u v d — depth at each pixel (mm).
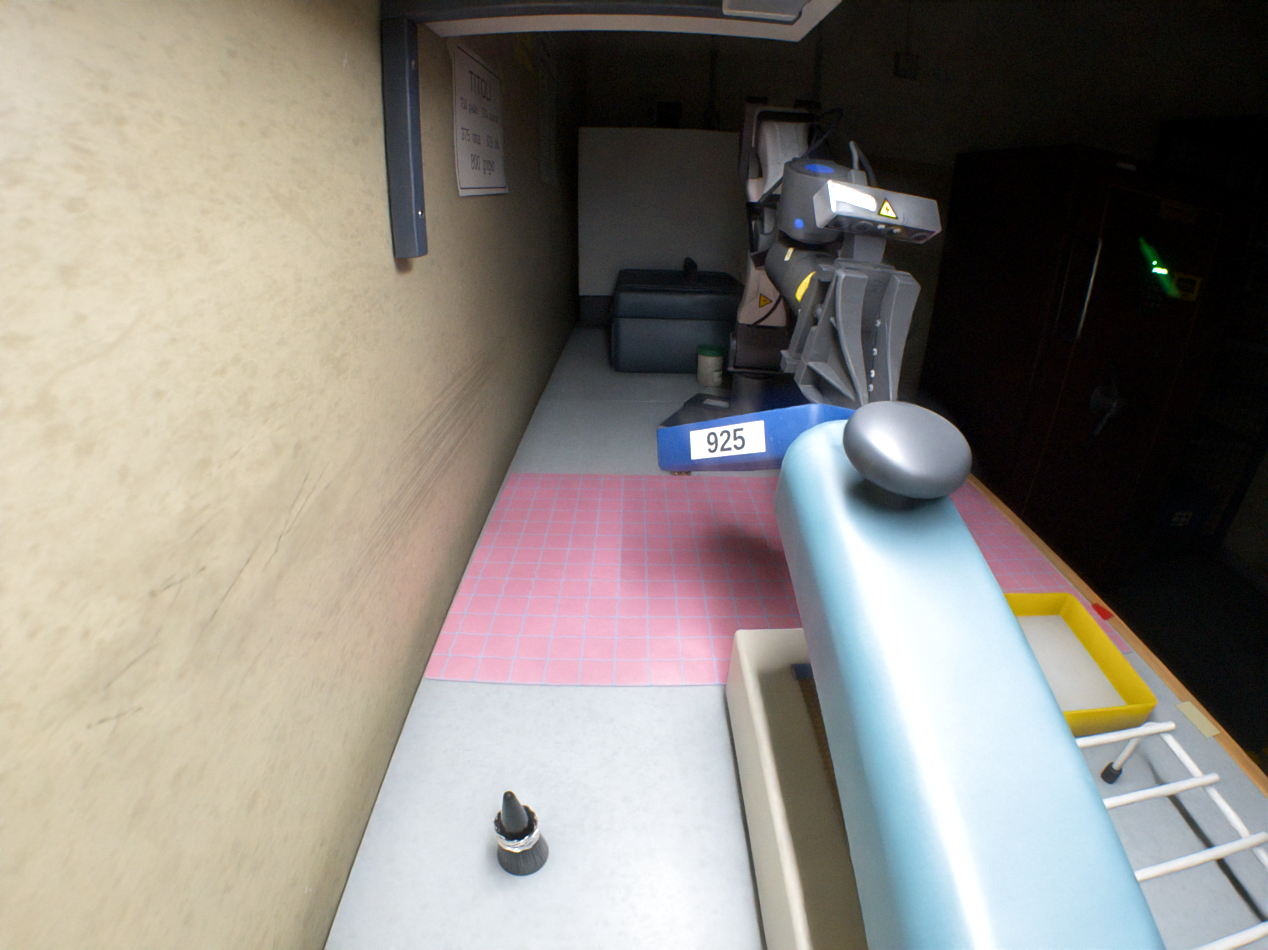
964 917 108
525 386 890
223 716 195
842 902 199
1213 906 217
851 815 159
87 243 127
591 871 273
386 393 368
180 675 173
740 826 299
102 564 140
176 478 175
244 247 205
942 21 1544
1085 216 1234
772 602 485
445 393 496
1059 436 1535
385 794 305
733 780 328
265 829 212
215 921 169
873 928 133
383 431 366
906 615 177
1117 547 1741
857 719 164
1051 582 505
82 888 116
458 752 339
